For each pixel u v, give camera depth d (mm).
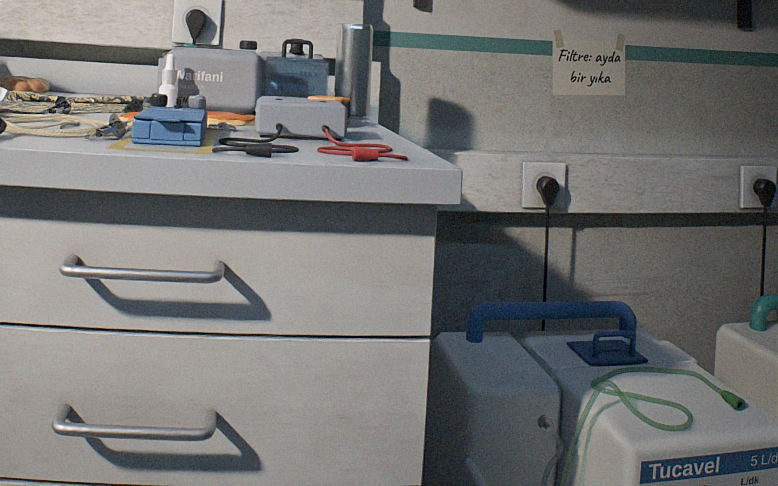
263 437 496
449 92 1140
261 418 498
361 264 518
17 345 485
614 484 583
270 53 975
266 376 502
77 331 492
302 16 1062
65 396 484
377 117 1073
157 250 504
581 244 1135
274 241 514
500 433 679
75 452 480
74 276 463
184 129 545
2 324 489
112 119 564
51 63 1063
